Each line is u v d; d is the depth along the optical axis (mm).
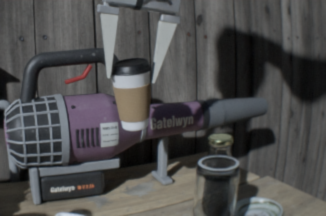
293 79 1004
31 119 610
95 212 605
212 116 706
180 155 907
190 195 638
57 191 650
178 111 695
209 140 544
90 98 658
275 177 1031
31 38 776
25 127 601
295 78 1007
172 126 688
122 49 832
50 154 612
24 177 805
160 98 872
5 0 752
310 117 1055
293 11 979
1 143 783
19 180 773
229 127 942
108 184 731
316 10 1018
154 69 533
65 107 633
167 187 690
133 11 829
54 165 648
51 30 784
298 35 995
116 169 820
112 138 629
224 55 912
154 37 851
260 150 969
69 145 616
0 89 770
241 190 624
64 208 627
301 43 1003
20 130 601
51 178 647
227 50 913
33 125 606
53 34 786
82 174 659
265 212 501
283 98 998
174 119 687
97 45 815
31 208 630
